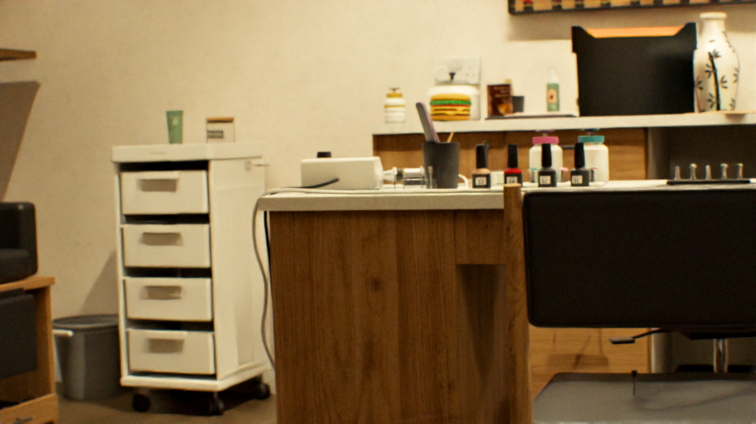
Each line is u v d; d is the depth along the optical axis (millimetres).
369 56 4273
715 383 1935
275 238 2304
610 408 1806
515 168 2210
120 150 4086
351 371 2268
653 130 3614
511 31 4107
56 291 4736
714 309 1626
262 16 4396
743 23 3858
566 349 3610
